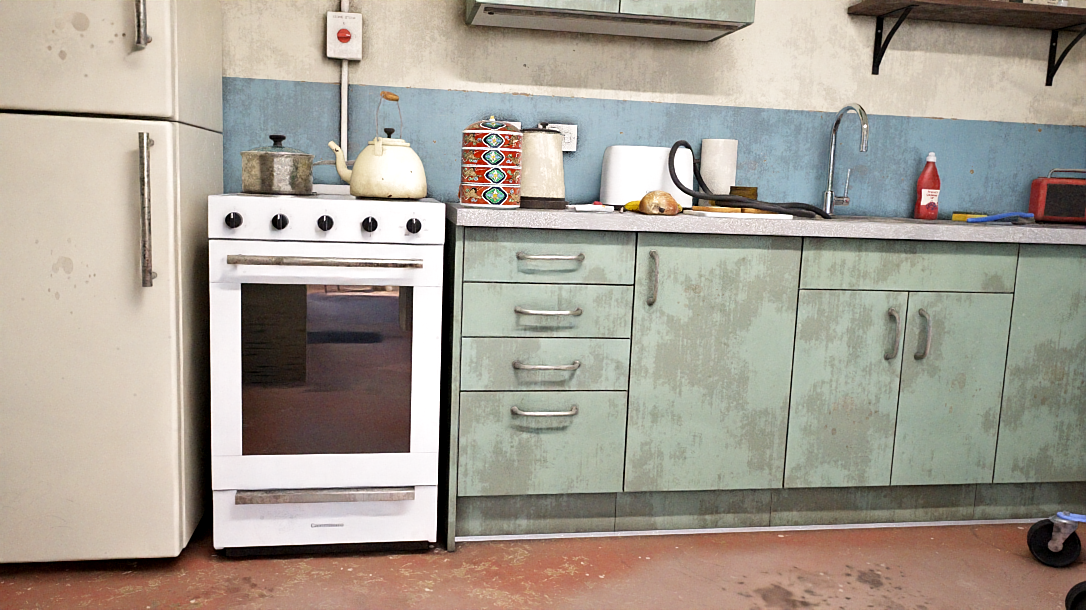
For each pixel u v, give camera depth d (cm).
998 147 297.7
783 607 200.9
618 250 220.4
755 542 237.6
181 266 202.9
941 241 235.7
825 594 208.3
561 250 217.9
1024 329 243.9
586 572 215.0
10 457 195.6
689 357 227.8
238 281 200.6
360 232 204.4
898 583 215.9
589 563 220.2
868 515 251.1
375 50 258.1
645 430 228.6
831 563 226.0
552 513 234.2
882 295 234.9
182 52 200.7
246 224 199.8
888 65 286.6
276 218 198.6
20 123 186.4
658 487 231.5
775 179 285.4
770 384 232.9
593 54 269.4
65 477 198.2
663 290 224.0
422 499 216.6
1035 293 242.9
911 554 233.8
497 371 219.4
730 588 209.4
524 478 224.6
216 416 204.1
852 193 290.8
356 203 203.3
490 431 221.3
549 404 223.0
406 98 261.6
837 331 234.1
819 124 285.4
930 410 242.4
